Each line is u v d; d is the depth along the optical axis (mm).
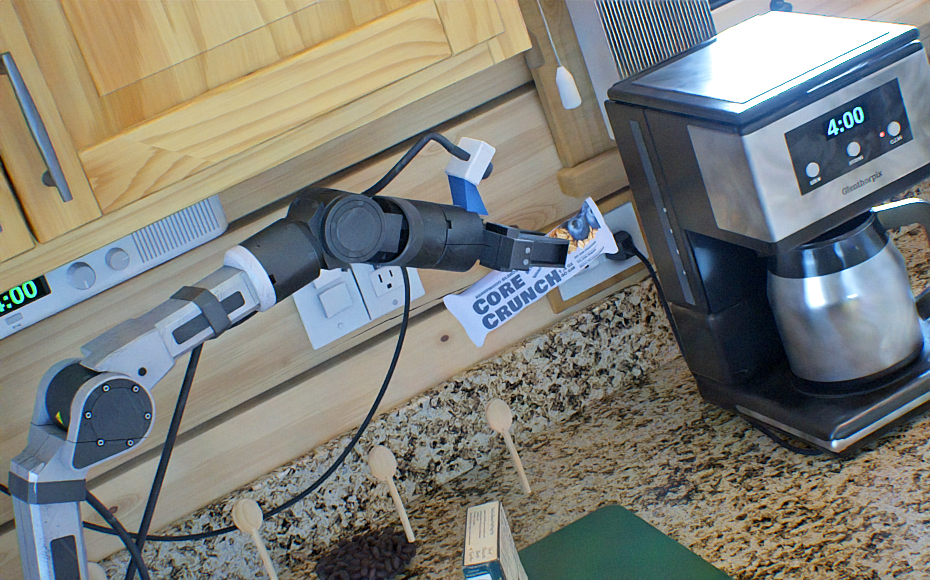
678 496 1947
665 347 2231
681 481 1973
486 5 1730
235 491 2047
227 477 2057
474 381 2132
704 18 2066
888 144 1845
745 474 1944
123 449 1549
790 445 1956
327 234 1638
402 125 2084
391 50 1699
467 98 2113
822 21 1951
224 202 2011
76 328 1968
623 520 1931
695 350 2055
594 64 2097
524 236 1741
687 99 1857
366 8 1696
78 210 1604
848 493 1847
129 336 1574
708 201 1887
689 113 1844
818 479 1889
